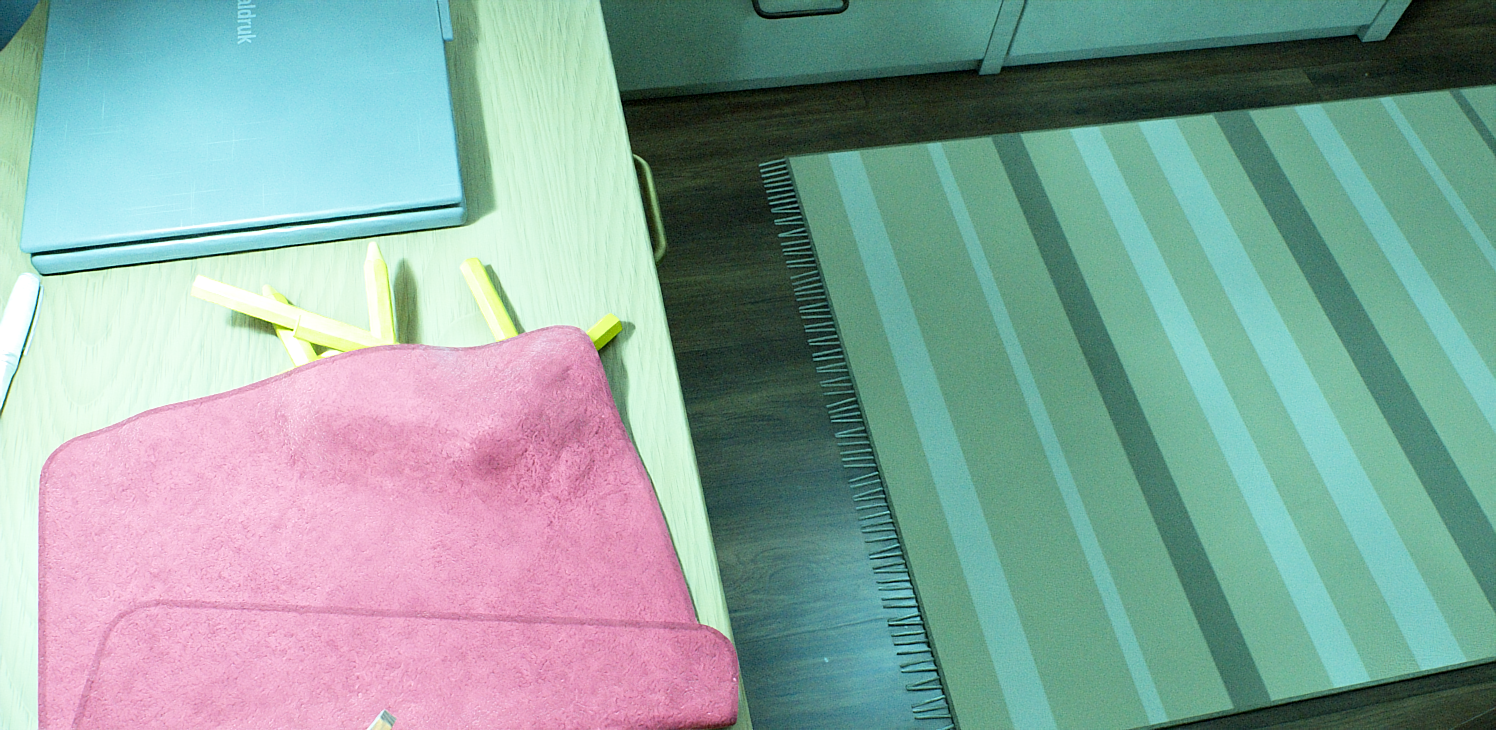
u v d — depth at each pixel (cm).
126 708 52.2
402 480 58.7
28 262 65.1
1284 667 136.9
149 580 55.7
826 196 170.2
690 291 159.9
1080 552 142.7
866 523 143.2
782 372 154.0
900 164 174.8
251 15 72.7
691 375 152.7
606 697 53.9
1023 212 171.6
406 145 68.1
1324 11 190.7
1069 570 141.3
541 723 52.6
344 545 57.3
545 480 59.2
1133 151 180.1
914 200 171.2
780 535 141.4
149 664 53.4
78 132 66.6
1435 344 164.5
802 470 146.4
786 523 142.4
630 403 63.3
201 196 64.9
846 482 146.0
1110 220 172.1
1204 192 176.7
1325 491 150.2
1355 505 149.4
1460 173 183.2
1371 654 138.6
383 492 58.7
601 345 64.0
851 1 168.3
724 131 176.4
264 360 62.9
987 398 153.7
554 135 73.2
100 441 59.0
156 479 58.1
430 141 68.4
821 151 175.7
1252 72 192.9
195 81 69.4
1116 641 136.9
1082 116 184.2
